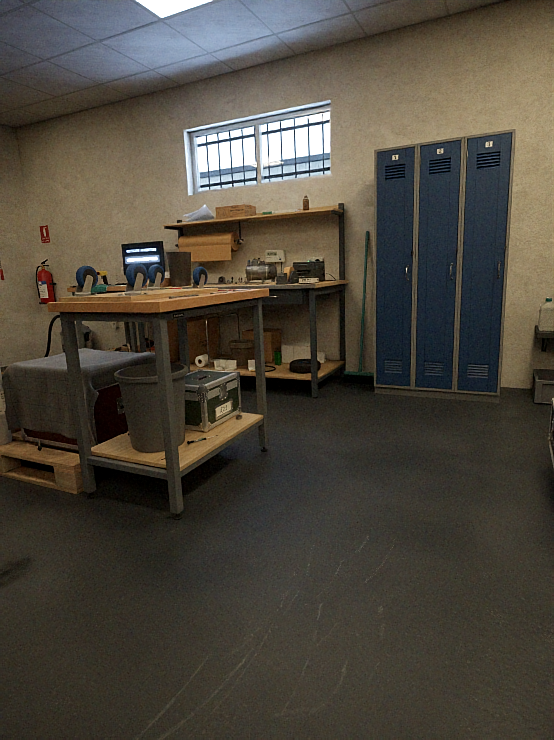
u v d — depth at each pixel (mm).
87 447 2111
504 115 3368
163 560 1666
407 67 3577
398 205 3336
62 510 2055
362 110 3782
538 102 3266
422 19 3429
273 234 4342
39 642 1315
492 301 3197
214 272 4707
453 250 3239
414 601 1413
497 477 2194
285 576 1552
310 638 1289
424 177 3225
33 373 2377
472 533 1752
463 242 3220
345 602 1421
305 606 1411
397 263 3421
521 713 1051
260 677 1172
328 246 4136
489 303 3208
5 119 5190
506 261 3111
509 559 1592
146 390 1997
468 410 3194
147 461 1993
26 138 5456
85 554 1722
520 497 2002
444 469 2302
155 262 4767
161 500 2108
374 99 3726
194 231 4711
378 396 3624
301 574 1559
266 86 4087
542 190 3360
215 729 1044
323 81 3869
